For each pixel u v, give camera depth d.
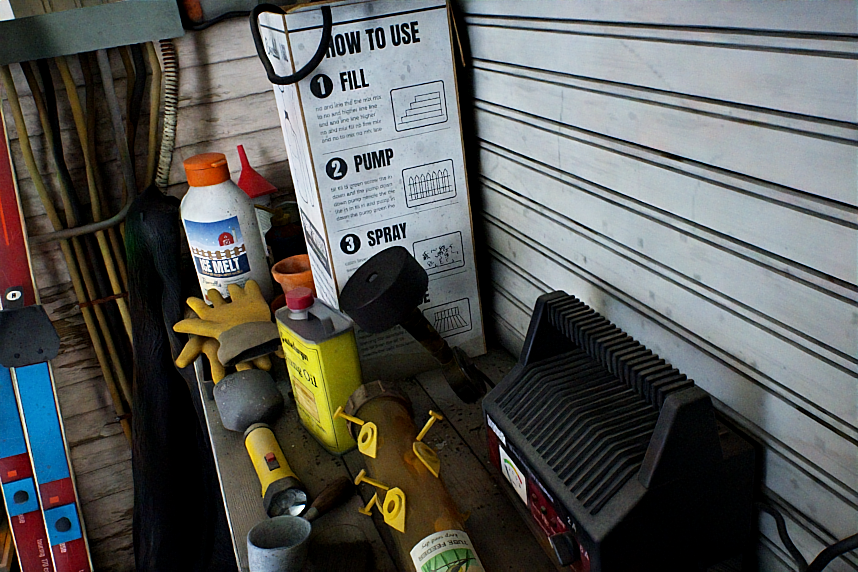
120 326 1.582
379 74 0.878
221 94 1.497
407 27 0.870
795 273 0.522
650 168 0.644
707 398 0.551
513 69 0.833
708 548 0.612
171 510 1.531
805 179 0.492
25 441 1.169
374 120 0.896
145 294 1.377
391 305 0.795
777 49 0.489
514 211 0.926
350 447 0.898
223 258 1.250
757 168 0.530
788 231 0.517
